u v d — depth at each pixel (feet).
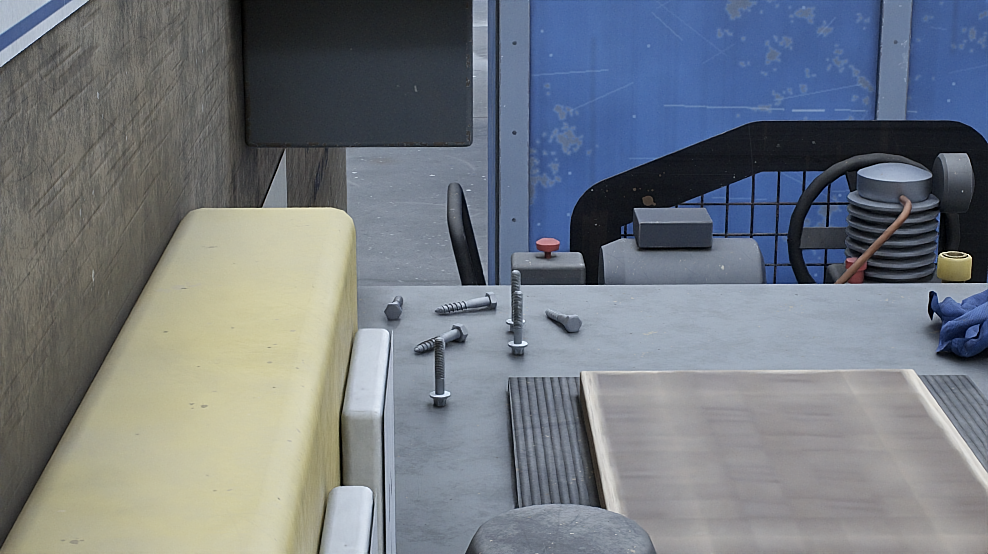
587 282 10.204
